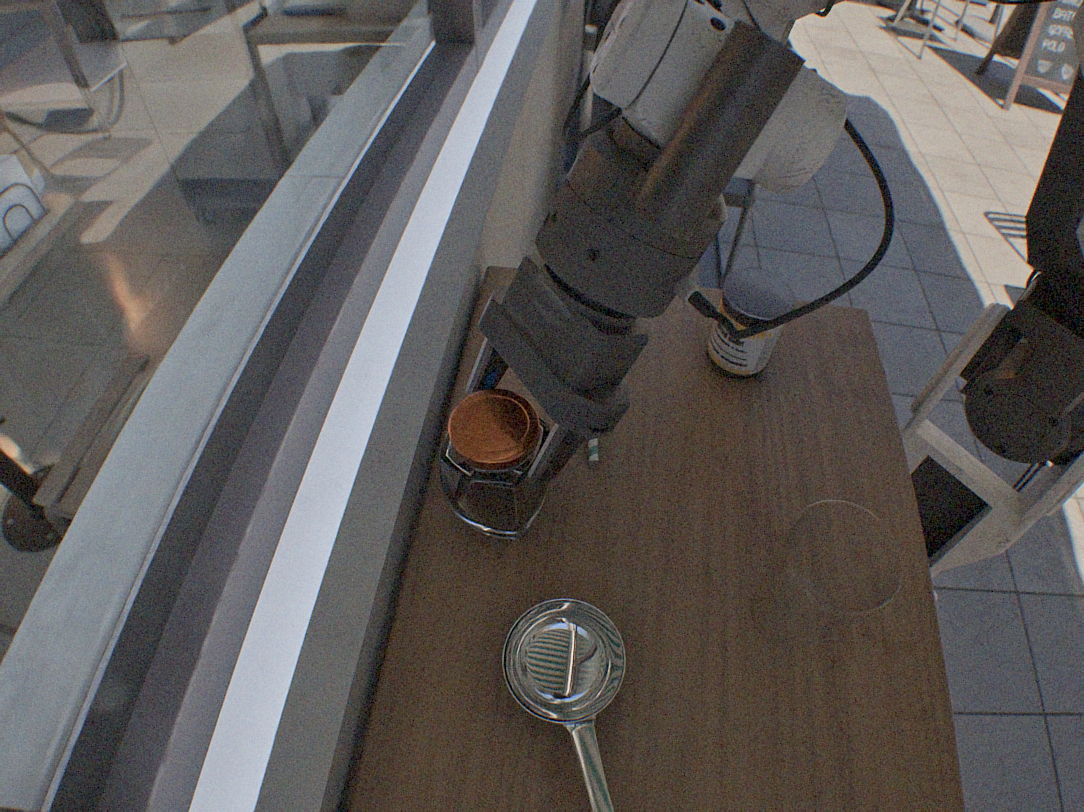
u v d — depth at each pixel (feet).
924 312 6.426
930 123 9.209
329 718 1.216
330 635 1.324
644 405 1.838
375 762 1.253
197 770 1.117
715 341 1.856
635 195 0.939
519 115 2.691
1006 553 4.700
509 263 2.945
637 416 1.814
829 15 12.122
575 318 1.154
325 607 1.363
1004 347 1.698
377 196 2.022
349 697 1.252
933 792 1.188
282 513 1.459
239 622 1.280
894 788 1.200
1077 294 1.384
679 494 1.660
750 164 0.956
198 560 1.252
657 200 0.899
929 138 8.881
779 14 1.498
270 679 1.260
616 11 1.066
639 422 1.801
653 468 1.709
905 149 8.602
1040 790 3.568
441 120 2.421
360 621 1.346
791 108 0.901
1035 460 1.678
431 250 2.098
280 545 1.451
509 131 2.583
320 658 1.292
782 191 1.023
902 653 1.386
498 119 2.648
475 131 2.583
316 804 1.112
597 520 1.614
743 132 0.820
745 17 1.520
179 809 1.050
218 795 1.109
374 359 1.804
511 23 3.365
